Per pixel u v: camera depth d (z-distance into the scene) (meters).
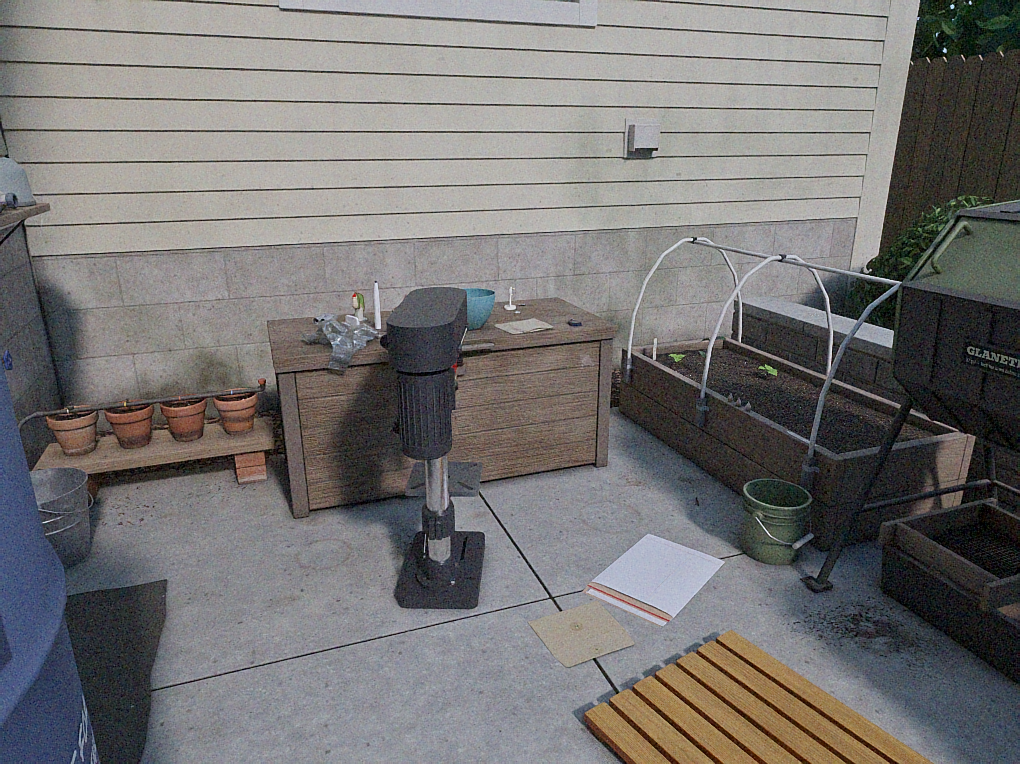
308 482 2.262
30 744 0.455
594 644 1.700
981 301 1.454
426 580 1.858
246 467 2.504
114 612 1.817
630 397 3.073
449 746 1.415
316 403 2.193
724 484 2.501
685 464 2.659
